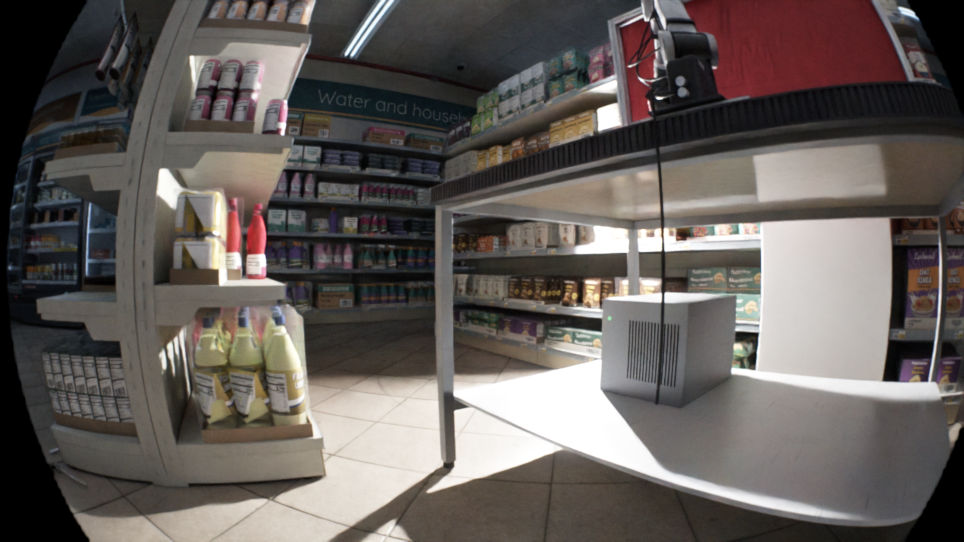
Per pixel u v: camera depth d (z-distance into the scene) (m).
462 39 4.103
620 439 0.758
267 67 0.990
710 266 1.926
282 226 3.763
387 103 4.813
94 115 2.405
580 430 0.824
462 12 3.533
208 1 0.708
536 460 1.137
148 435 0.646
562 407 0.984
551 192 1.008
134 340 0.653
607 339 1.104
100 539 0.241
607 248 2.052
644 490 0.896
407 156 4.847
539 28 3.853
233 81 0.821
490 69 4.907
